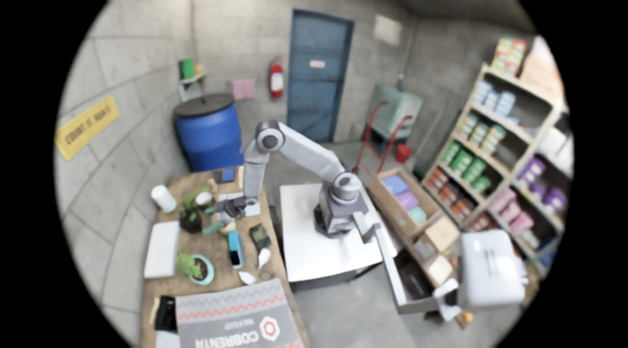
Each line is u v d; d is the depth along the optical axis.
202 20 1.066
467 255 0.115
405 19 1.756
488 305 0.065
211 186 0.778
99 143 0.268
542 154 0.723
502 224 1.009
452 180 1.941
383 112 2.378
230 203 0.475
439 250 0.797
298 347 0.242
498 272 0.078
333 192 0.631
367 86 2.375
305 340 0.323
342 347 0.710
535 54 0.482
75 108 0.159
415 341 0.680
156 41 0.554
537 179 0.788
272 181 2.009
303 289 0.925
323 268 0.589
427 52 1.873
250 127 2.098
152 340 0.185
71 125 0.150
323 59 1.954
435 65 1.828
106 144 0.302
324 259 0.622
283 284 0.470
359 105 2.566
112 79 0.300
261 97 1.899
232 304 0.303
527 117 0.840
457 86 1.612
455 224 1.632
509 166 1.117
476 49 1.184
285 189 0.923
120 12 0.227
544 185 0.704
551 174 0.627
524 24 0.482
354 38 1.790
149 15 0.417
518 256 0.766
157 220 0.545
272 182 1.995
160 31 0.566
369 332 0.794
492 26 0.867
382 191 1.305
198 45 1.212
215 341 0.213
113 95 0.321
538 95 0.619
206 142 0.876
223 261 0.495
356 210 0.599
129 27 0.311
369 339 0.749
